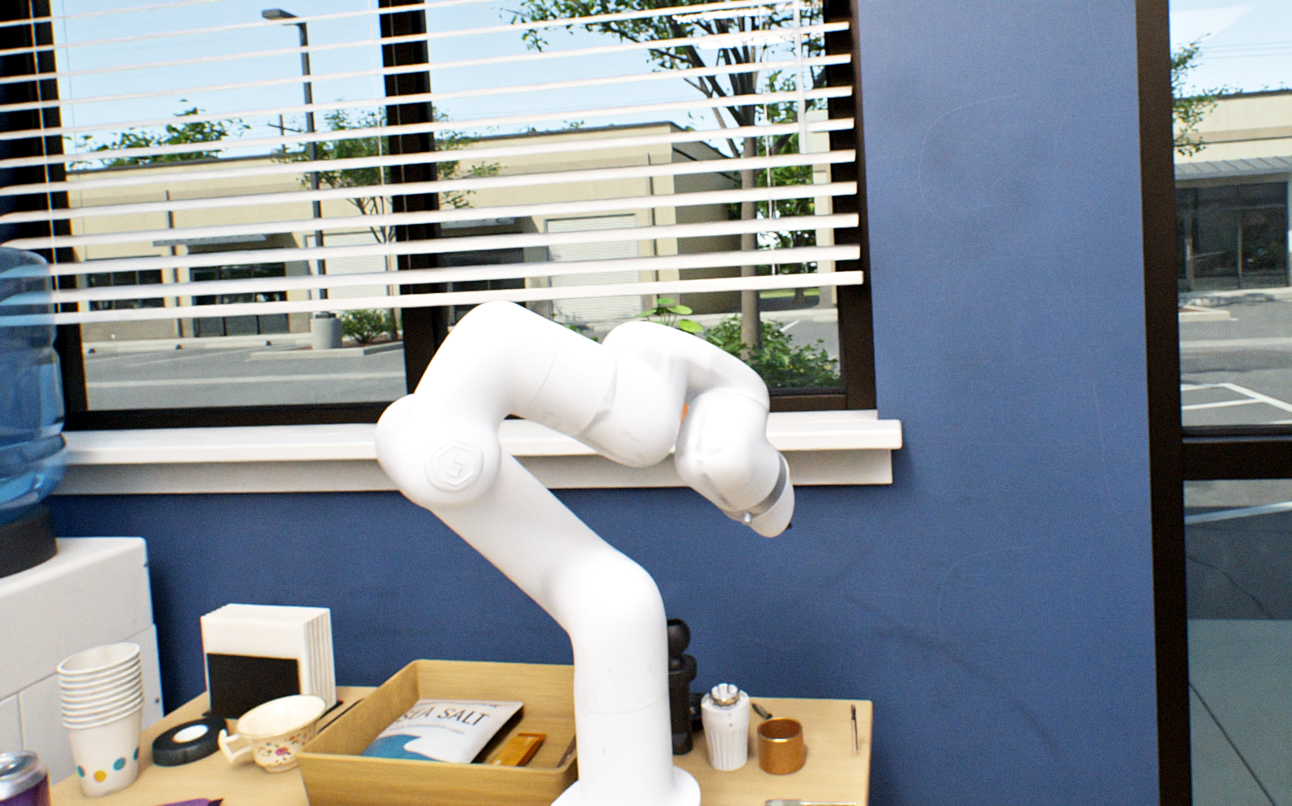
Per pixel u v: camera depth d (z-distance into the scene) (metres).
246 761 1.016
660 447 0.721
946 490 1.140
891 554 1.157
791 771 0.930
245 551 1.316
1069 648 1.126
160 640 1.349
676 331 0.769
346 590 1.292
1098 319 1.097
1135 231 1.084
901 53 1.119
